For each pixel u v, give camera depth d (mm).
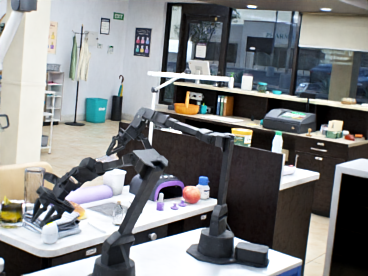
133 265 1798
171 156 3159
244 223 2904
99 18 11065
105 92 11471
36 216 1894
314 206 5787
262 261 2117
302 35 9531
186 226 2710
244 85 6897
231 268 2080
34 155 5924
